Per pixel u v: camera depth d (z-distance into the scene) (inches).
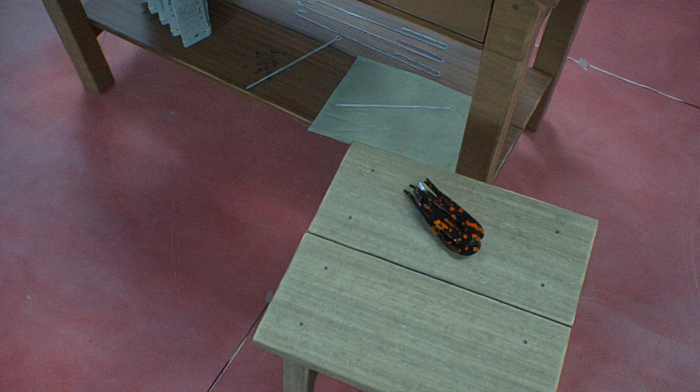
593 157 62.68
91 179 61.66
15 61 68.97
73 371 52.61
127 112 65.60
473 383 32.12
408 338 33.26
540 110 61.46
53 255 57.73
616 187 60.99
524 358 32.73
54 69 68.42
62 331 54.27
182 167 62.30
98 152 63.19
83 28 60.75
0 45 70.08
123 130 64.49
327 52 58.91
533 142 63.58
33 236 58.68
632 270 56.80
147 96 66.61
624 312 54.90
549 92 59.32
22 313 55.08
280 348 33.03
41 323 54.63
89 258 57.57
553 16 53.16
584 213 59.62
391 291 34.54
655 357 53.00
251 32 60.16
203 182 61.45
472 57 58.54
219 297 55.68
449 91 56.52
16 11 72.58
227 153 63.08
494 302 34.21
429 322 33.68
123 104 66.11
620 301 55.38
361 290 34.57
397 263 35.46
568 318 33.79
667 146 63.27
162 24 60.57
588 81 67.35
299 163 62.48
